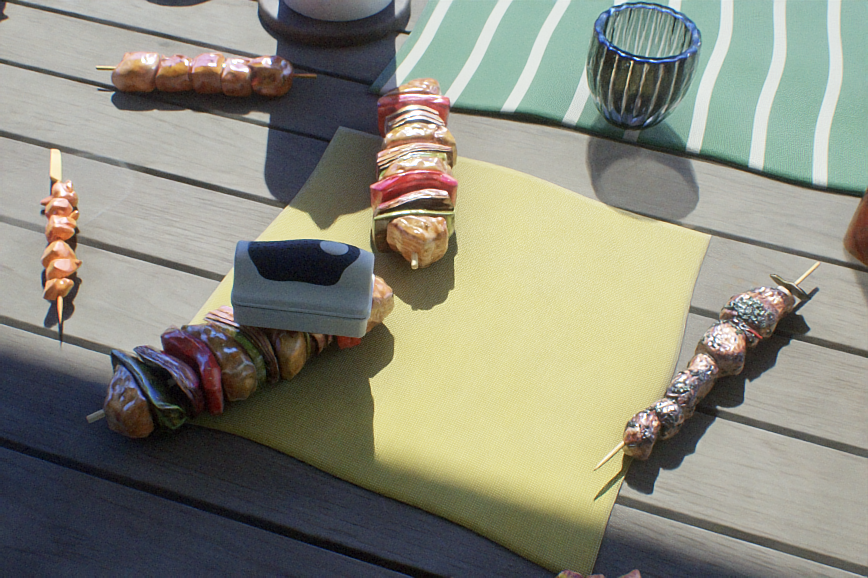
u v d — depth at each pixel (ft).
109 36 2.929
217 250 2.370
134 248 2.363
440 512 1.925
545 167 2.620
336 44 2.930
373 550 1.871
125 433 1.952
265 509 1.919
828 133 2.749
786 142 2.714
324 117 2.720
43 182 2.502
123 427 1.936
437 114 2.562
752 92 2.860
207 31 2.964
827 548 1.913
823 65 2.966
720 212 2.532
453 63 2.893
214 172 2.551
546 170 2.612
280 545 1.870
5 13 2.985
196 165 2.566
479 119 2.742
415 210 2.300
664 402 2.032
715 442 2.065
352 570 1.842
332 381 2.124
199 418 2.045
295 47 2.929
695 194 2.574
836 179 2.618
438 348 2.196
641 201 2.547
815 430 2.095
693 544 1.907
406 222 2.281
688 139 2.701
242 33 2.965
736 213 2.532
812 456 2.052
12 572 1.812
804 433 2.092
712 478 2.007
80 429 2.022
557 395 2.124
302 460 1.989
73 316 2.218
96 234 2.389
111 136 2.628
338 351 2.178
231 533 1.882
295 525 1.899
